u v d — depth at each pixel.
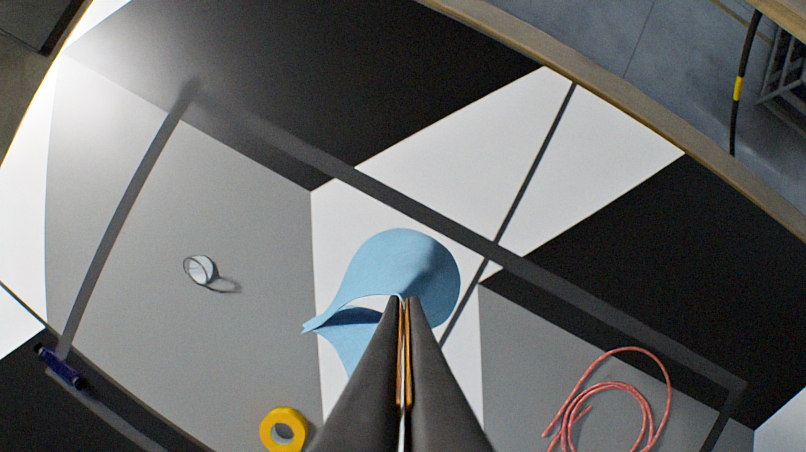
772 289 0.618
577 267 0.624
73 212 0.635
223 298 0.623
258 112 0.644
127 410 0.610
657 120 0.957
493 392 0.611
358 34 0.653
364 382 0.102
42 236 0.632
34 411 0.608
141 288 0.625
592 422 0.606
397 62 0.649
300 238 0.629
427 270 0.217
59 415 0.608
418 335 0.129
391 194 0.633
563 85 0.645
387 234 0.395
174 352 0.617
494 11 0.978
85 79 0.653
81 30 0.661
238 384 0.614
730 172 0.947
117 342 0.618
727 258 0.623
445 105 0.643
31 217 0.634
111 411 0.609
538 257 0.626
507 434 0.606
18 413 0.608
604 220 0.629
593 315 0.618
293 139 0.640
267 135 0.641
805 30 0.462
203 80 0.649
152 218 0.633
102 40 0.658
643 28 4.889
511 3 4.906
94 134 0.644
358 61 0.649
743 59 0.697
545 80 0.646
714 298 0.619
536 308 0.620
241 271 0.626
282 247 0.629
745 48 0.671
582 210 0.630
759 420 0.601
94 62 0.655
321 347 0.618
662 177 0.634
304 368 0.615
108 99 0.649
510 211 0.631
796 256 0.622
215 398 0.612
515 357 0.615
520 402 0.610
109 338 0.619
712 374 0.609
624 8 4.906
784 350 0.610
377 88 0.646
